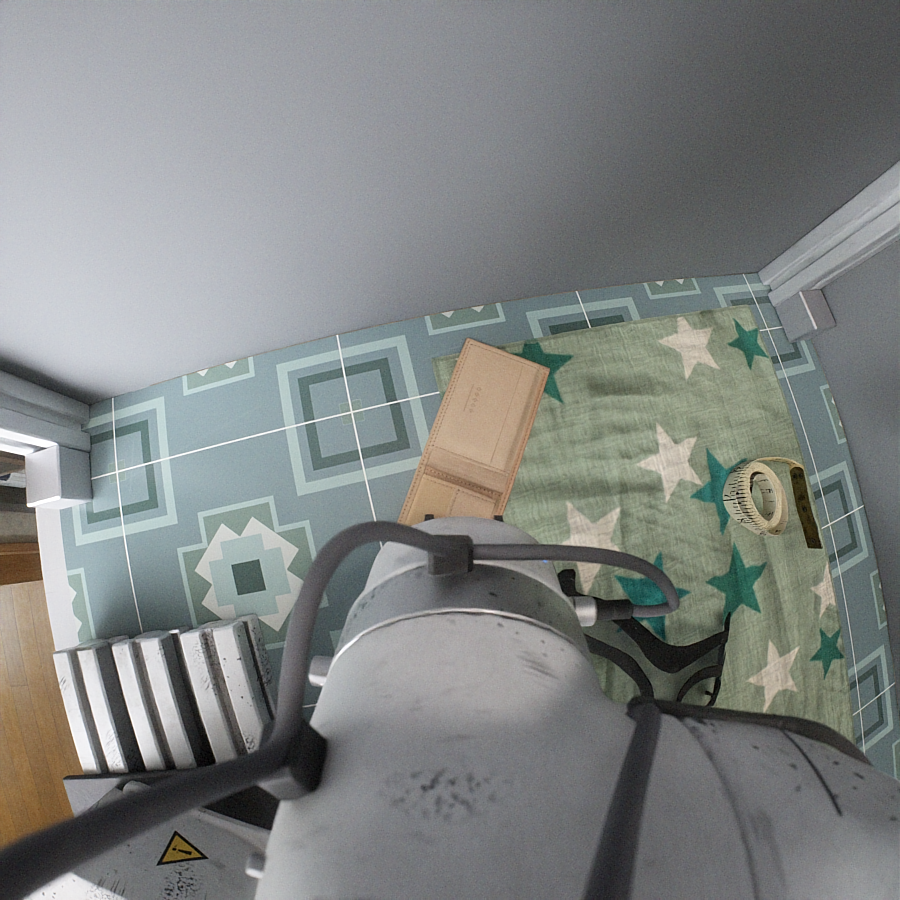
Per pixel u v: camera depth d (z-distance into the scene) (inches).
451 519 6.38
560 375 12.20
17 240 4.76
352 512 11.03
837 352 12.48
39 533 10.10
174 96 3.90
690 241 10.83
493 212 8.21
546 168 7.13
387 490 11.22
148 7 2.82
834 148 7.03
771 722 2.59
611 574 11.20
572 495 11.54
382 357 11.91
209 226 6.34
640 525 11.53
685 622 11.08
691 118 6.13
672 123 6.24
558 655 3.39
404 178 6.69
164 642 8.65
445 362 11.99
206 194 5.65
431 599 3.84
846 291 11.45
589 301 12.82
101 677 8.14
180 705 8.34
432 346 12.09
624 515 11.55
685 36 4.45
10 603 34.57
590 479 11.67
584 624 5.52
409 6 3.70
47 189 4.27
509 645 3.28
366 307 10.87
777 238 11.29
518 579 4.25
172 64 3.51
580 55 4.73
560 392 12.09
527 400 11.69
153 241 6.14
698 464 12.04
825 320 12.12
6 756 30.78
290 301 9.53
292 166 5.72
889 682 11.14
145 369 10.21
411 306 11.47
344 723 2.65
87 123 3.71
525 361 11.93
